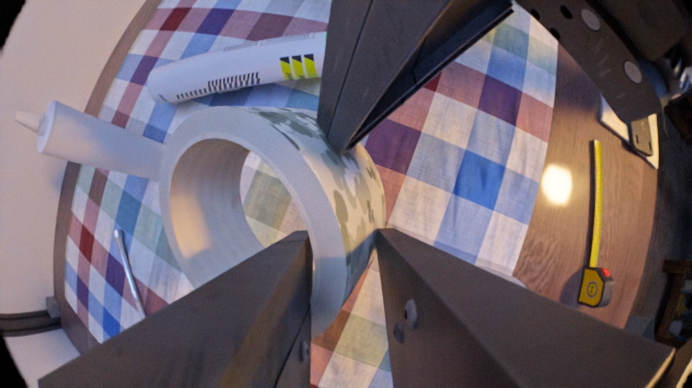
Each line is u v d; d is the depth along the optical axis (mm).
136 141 231
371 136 291
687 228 902
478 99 287
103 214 309
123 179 311
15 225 188
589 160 270
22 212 213
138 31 349
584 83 280
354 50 51
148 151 250
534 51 289
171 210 102
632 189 259
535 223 268
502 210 272
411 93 76
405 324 55
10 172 163
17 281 174
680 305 598
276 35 315
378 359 264
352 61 53
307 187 72
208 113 79
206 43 324
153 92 249
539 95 282
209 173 117
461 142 283
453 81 291
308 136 81
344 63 55
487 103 286
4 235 144
